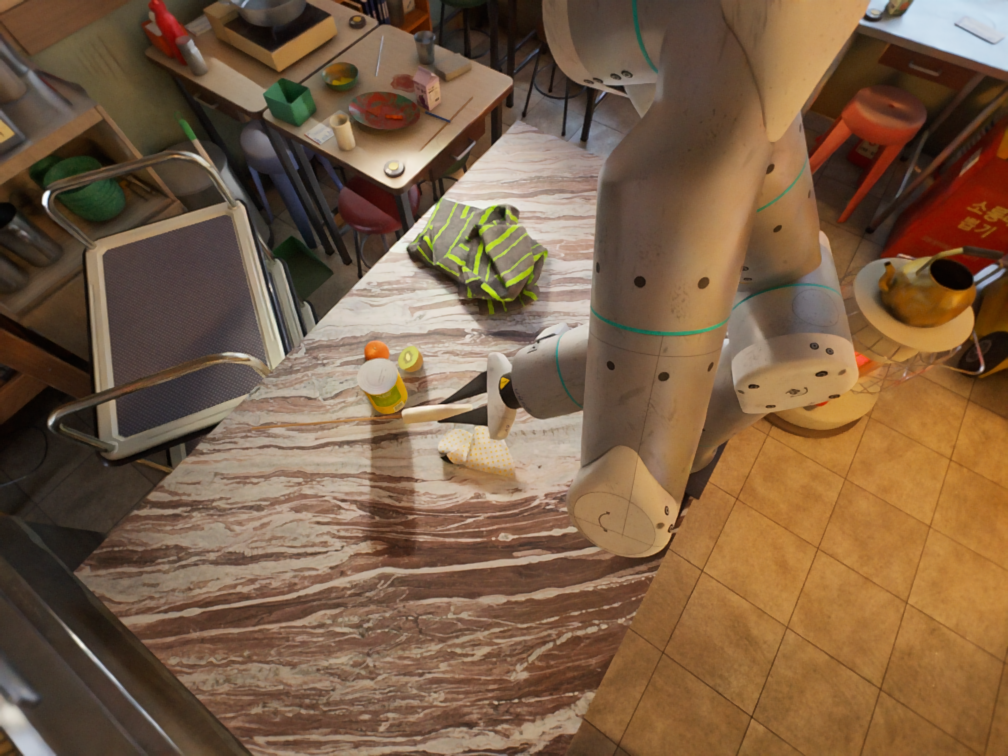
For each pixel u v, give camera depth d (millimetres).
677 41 245
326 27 1545
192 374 1125
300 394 943
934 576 1537
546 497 852
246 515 843
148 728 695
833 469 1689
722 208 266
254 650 754
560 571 799
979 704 1390
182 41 1444
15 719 678
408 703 722
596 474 398
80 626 778
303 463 883
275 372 964
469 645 754
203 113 1791
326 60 1552
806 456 1710
